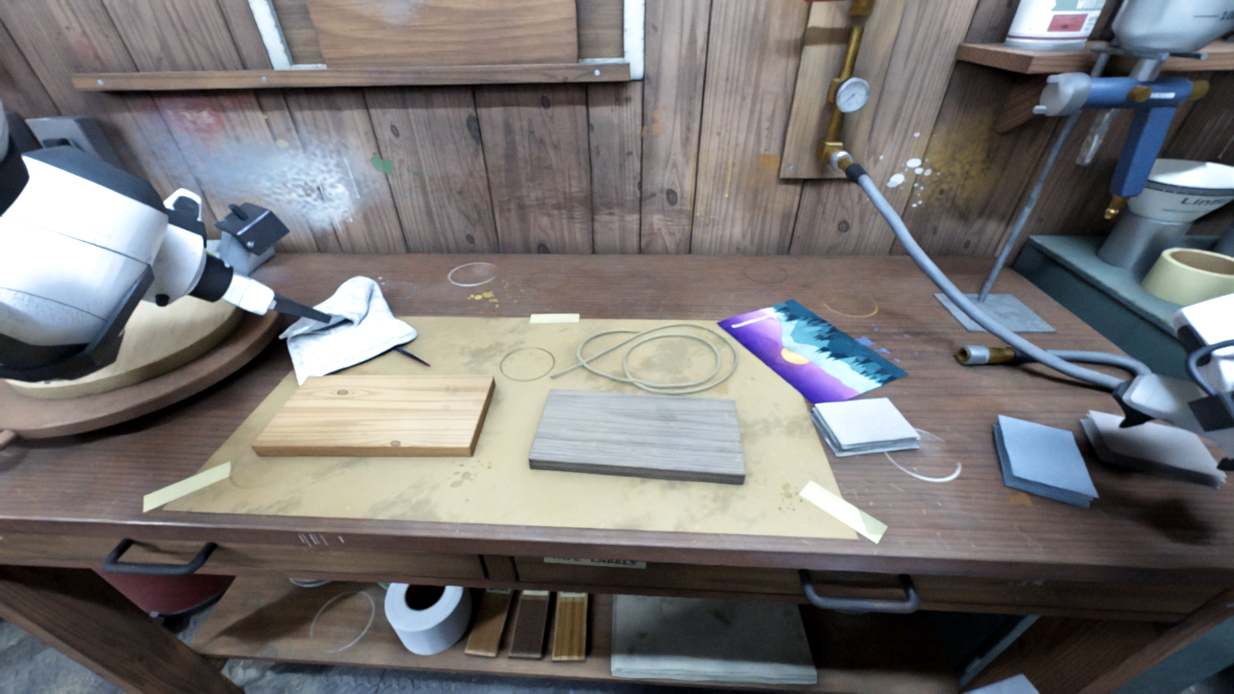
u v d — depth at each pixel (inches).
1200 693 41.44
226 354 24.33
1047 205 32.78
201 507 18.79
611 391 23.71
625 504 18.44
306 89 31.30
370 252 38.11
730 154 32.08
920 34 27.57
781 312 29.07
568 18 27.61
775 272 33.33
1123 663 22.59
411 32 28.49
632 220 35.21
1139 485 18.59
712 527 17.56
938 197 32.90
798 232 34.98
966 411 22.03
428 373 25.21
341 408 22.14
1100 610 20.07
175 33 29.85
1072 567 16.29
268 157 34.05
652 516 17.99
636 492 18.87
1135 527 17.17
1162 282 26.29
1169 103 20.23
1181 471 18.45
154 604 46.83
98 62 31.10
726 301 30.36
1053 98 20.55
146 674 34.37
